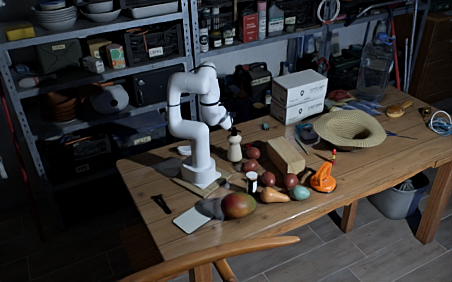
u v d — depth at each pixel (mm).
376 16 2988
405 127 2135
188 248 1494
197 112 2694
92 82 2237
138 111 2460
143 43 2287
